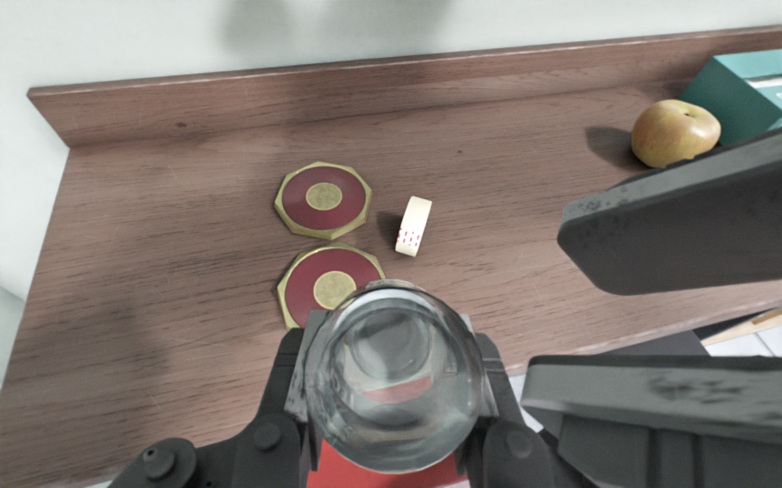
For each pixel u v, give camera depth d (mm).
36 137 430
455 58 461
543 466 72
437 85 487
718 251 60
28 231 540
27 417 279
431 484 539
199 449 78
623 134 506
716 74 499
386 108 497
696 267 64
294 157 446
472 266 376
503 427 79
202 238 376
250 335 324
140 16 359
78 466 264
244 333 324
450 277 367
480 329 339
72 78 388
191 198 403
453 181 439
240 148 449
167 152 439
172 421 283
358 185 416
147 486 67
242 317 332
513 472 71
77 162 422
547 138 492
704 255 61
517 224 409
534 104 532
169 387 297
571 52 496
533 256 387
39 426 277
